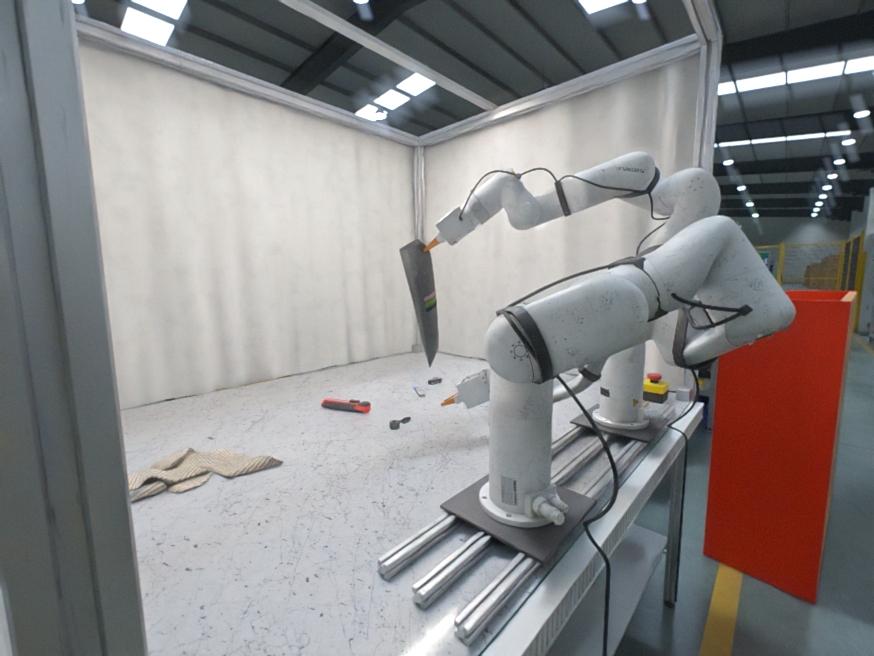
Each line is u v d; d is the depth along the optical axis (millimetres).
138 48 1072
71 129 147
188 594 467
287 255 1488
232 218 1347
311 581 485
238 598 460
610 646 913
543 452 553
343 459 812
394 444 883
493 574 493
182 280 1231
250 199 1370
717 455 1455
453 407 1131
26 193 146
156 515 625
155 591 472
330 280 1643
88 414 157
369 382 1414
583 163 1397
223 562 519
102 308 157
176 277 1220
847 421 2878
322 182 1578
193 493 689
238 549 544
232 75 1255
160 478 691
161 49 1111
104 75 1071
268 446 880
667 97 1198
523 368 463
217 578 492
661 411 1020
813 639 1165
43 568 150
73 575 164
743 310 478
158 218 1178
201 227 1272
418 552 524
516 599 454
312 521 605
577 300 442
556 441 847
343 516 617
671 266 482
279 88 1362
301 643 402
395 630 416
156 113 1152
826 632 1187
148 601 457
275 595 464
